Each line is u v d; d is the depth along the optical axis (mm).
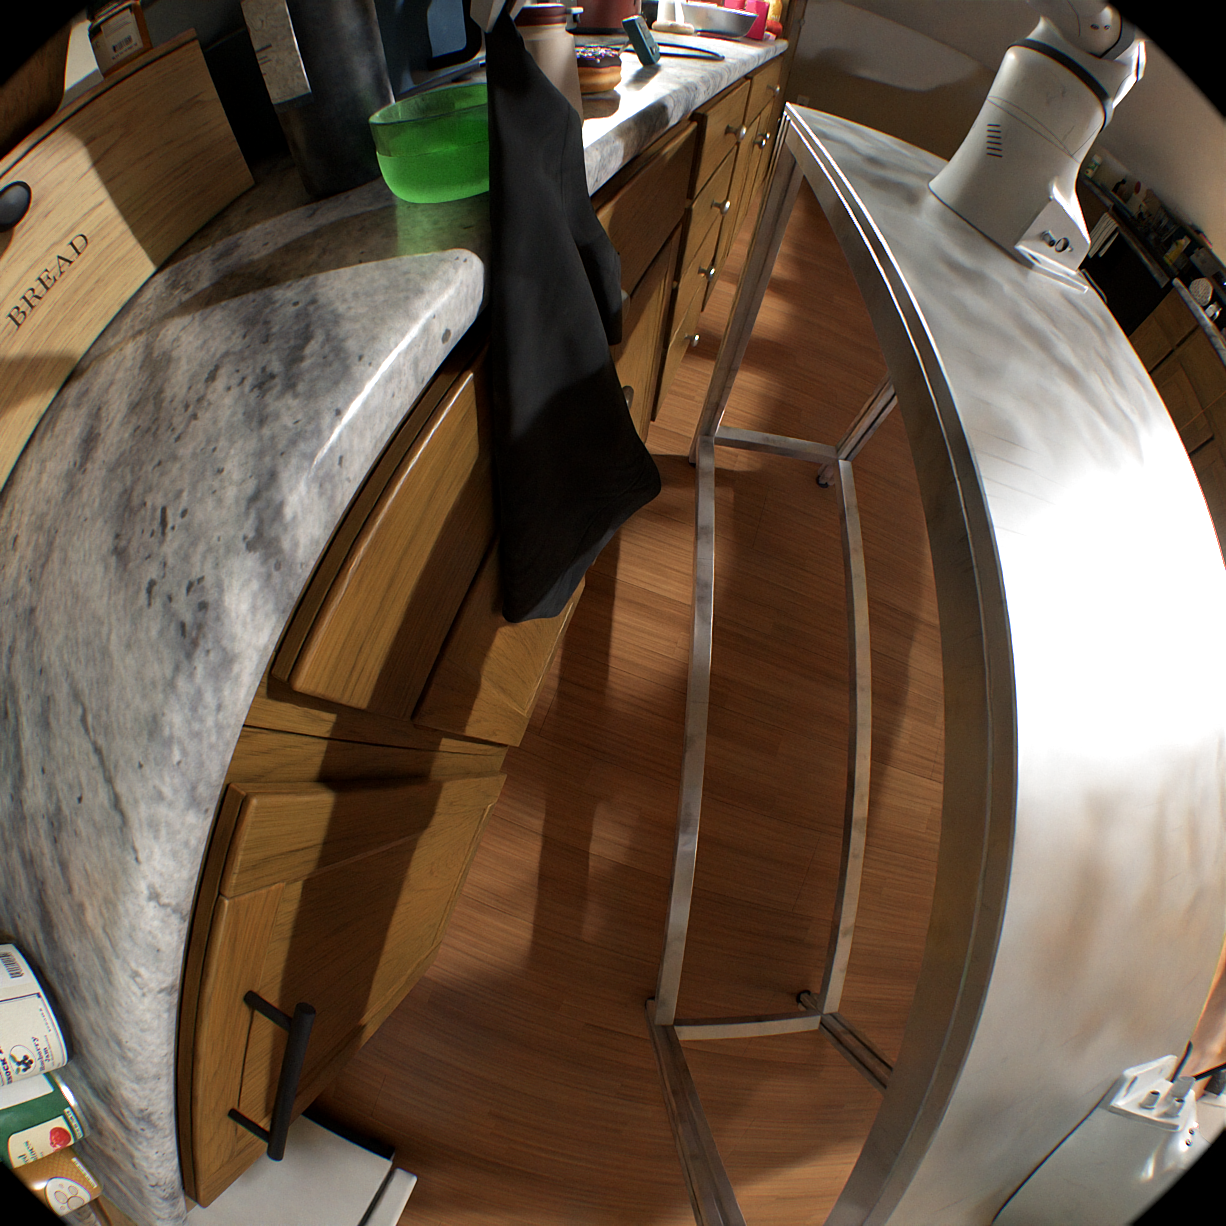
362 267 180
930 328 211
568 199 198
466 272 183
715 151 516
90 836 106
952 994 138
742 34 486
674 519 1158
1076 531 177
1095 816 137
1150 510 188
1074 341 234
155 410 159
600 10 379
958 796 180
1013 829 139
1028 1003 114
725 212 670
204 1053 133
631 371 651
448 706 408
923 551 1156
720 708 1037
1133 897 122
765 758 1008
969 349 209
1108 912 122
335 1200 401
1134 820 135
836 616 1099
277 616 159
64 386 174
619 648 1069
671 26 461
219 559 136
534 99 129
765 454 1220
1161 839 129
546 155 161
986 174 222
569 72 186
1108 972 111
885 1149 118
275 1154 135
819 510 1177
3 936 78
